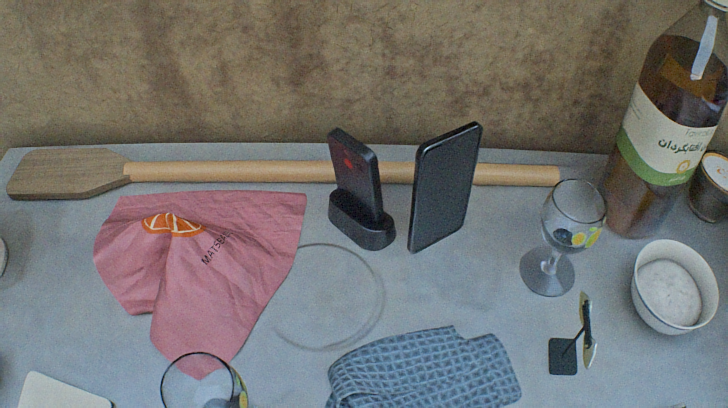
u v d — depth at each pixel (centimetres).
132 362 43.1
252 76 57.3
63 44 53.0
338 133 45.4
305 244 52.8
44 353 42.8
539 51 52.6
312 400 41.3
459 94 58.0
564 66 53.7
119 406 39.9
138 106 60.9
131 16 50.7
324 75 57.0
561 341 43.9
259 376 42.8
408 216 55.3
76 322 45.6
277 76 57.3
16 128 63.7
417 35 52.4
